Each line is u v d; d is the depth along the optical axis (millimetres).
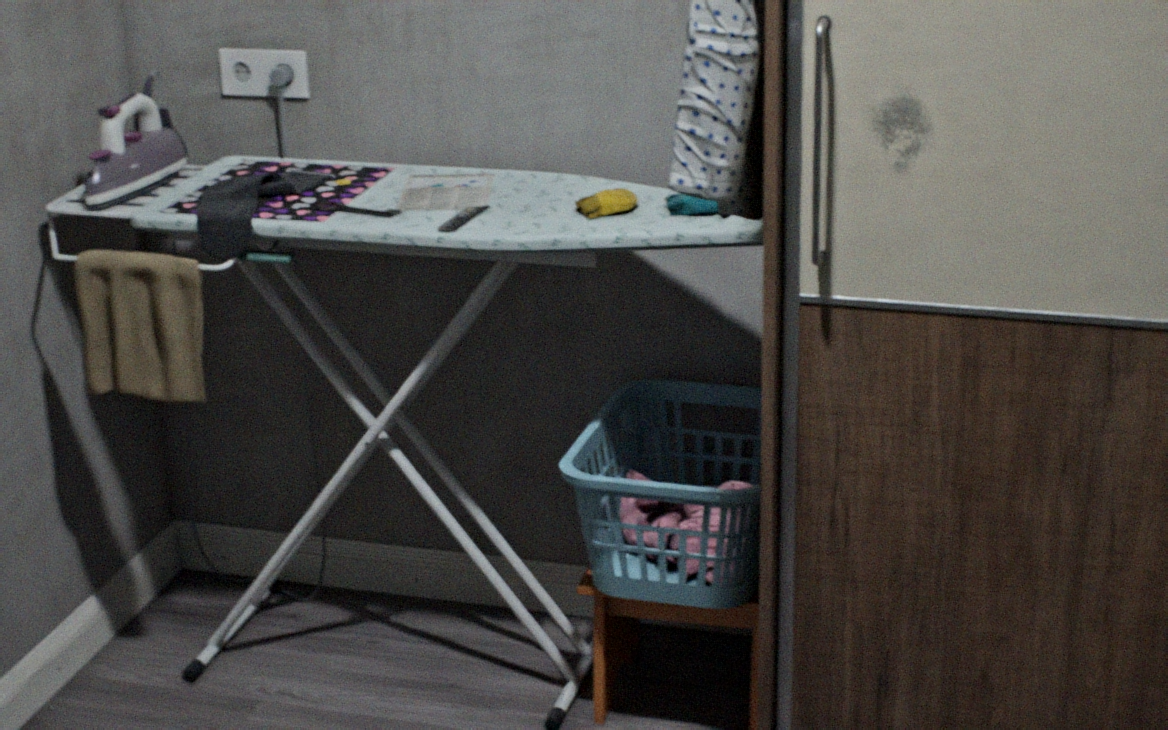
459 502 3733
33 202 3328
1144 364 2676
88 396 3563
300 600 3813
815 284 2766
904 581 2897
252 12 3481
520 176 3348
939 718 2964
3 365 3280
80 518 3570
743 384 3482
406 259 3576
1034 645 2876
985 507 2818
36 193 3335
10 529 3342
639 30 3298
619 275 3472
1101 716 2888
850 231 2724
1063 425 2740
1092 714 2891
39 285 3370
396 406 3306
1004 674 2907
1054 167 2612
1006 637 2884
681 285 3446
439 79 3430
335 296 3645
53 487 3470
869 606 2928
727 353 3469
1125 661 2845
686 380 3510
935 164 2656
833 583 2930
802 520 2906
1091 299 2663
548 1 3323
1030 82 2579
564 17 3326
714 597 3160
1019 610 2862
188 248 3695
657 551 3147
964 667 2921
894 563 2890
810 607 2956
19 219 3290
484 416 3650
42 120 3332
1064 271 2660
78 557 3574
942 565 2870
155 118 3444
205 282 3712
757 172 2746
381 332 3646
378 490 3774
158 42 3554
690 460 3566
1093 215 2621
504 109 3417
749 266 3398
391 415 3317
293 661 3593
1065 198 2623
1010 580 2849
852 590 2926
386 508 3784
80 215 3482
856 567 2910
